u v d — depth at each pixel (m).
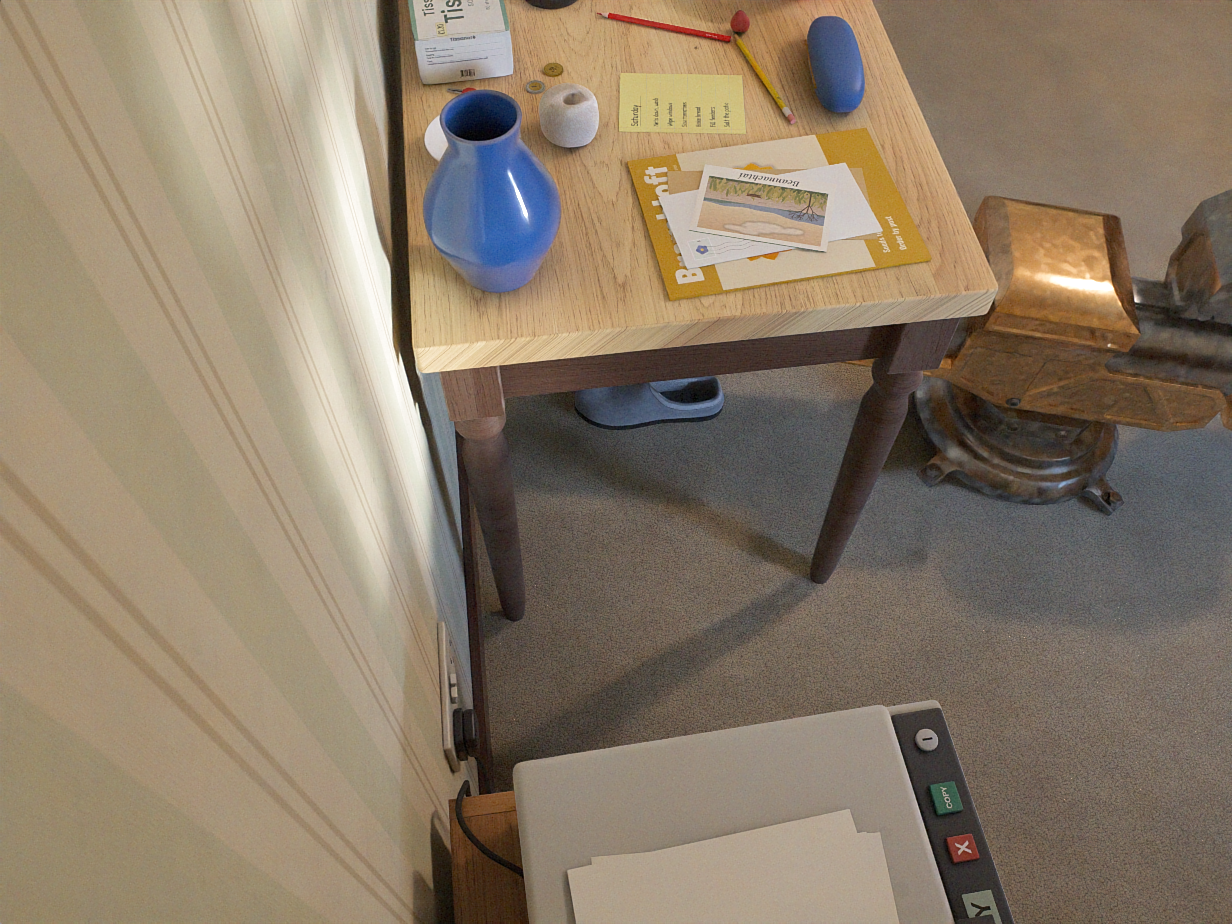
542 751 1.577
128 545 0.322
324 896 0.517
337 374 0.717
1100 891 1.474
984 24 2.540
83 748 0.277
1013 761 1.573
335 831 0.557
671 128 1.211
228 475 0.435
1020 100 2.389
